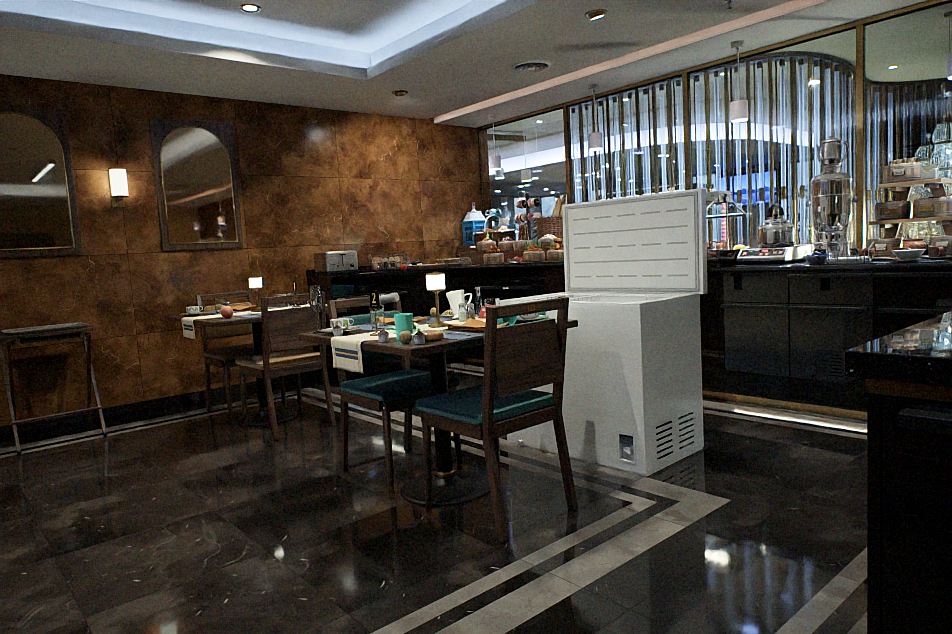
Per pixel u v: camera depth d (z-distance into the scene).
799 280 3.767
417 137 6.425
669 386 3.069
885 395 0.966
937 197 3.726
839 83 5.173
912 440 0.925
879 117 6.134
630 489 2.824
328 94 5.270
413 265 6.049
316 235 5.751
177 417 4.700
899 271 3.377
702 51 4.576
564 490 2.858
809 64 4.886
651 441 2.978
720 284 4.142
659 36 4.277
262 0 3.900
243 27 4.325
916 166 3.740
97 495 3.151
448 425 2.542
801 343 3.797
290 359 4.060
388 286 5.763
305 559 2.345
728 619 1.825
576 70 4.990
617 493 2.788
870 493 0.975
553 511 2.639
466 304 3.239
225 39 4.319
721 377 4.207
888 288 3.424
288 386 5.613
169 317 4.479
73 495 3.171
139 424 4.555
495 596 2.018
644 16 3.879
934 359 0.873
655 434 2.999
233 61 4.270
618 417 3.034
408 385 2.995
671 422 3.092
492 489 2.393
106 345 4.699
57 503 3.073
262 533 2.593
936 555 0.918
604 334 3.041
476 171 6.942
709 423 3.752
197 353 5.118
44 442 4.216
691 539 2.322
